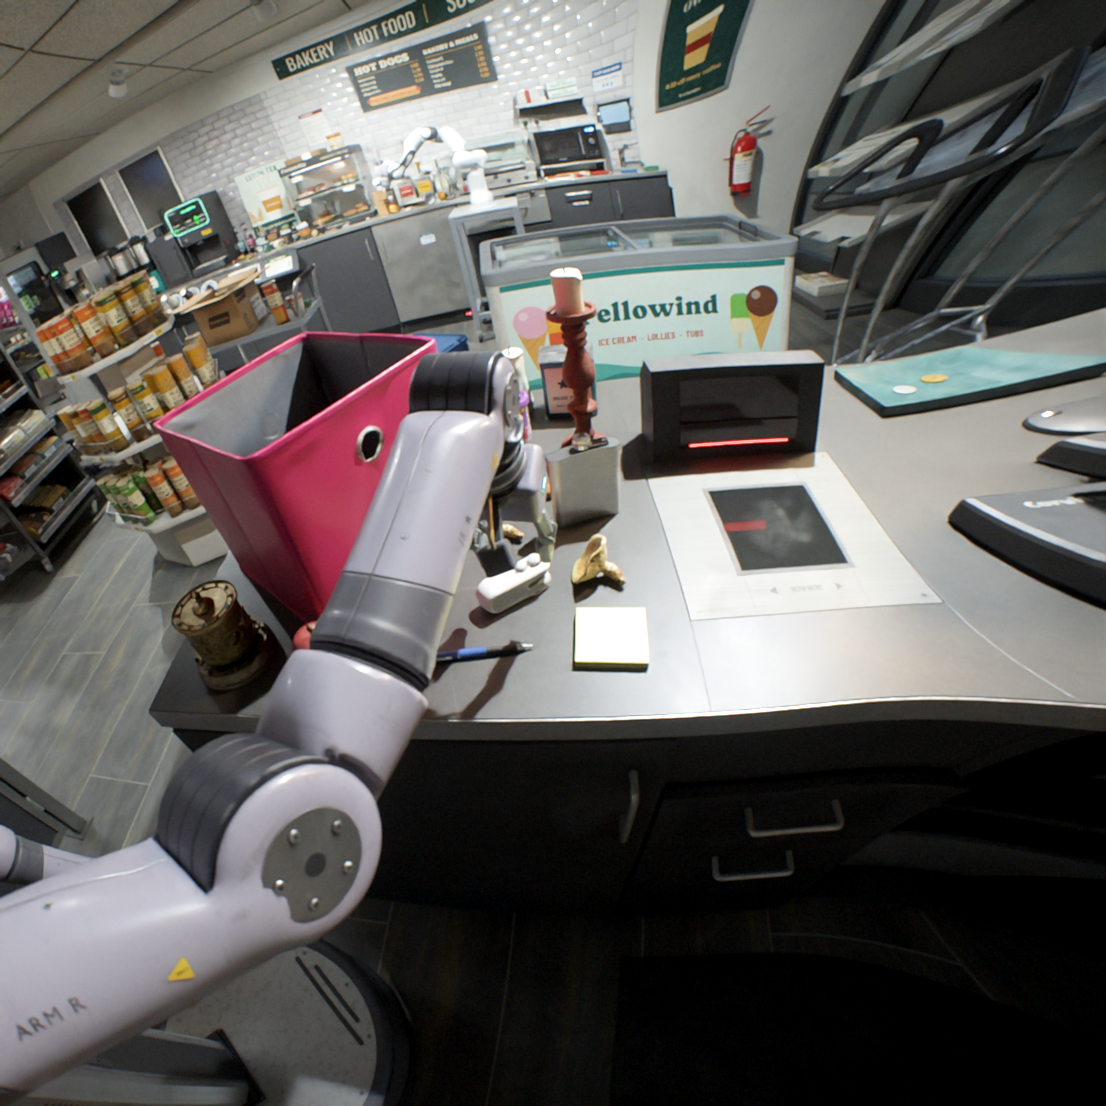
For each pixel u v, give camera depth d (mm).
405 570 290
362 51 2977
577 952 1022
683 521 620
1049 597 369
